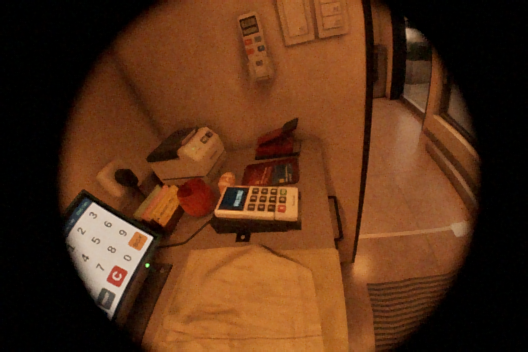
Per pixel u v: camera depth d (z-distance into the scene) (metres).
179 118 0.607
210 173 0.532
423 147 1.728
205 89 0.532
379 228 1.245
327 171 0.679
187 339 0.235
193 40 0.444
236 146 0.656
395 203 1.356
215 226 0.372
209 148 0.534
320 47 0.426
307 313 0.239
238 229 0.368
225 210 0.352
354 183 0.700
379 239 1.187
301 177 0.462
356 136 0.572
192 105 0.571
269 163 0.526
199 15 0.402
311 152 0.533
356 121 0.540
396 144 1.871
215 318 0.251
